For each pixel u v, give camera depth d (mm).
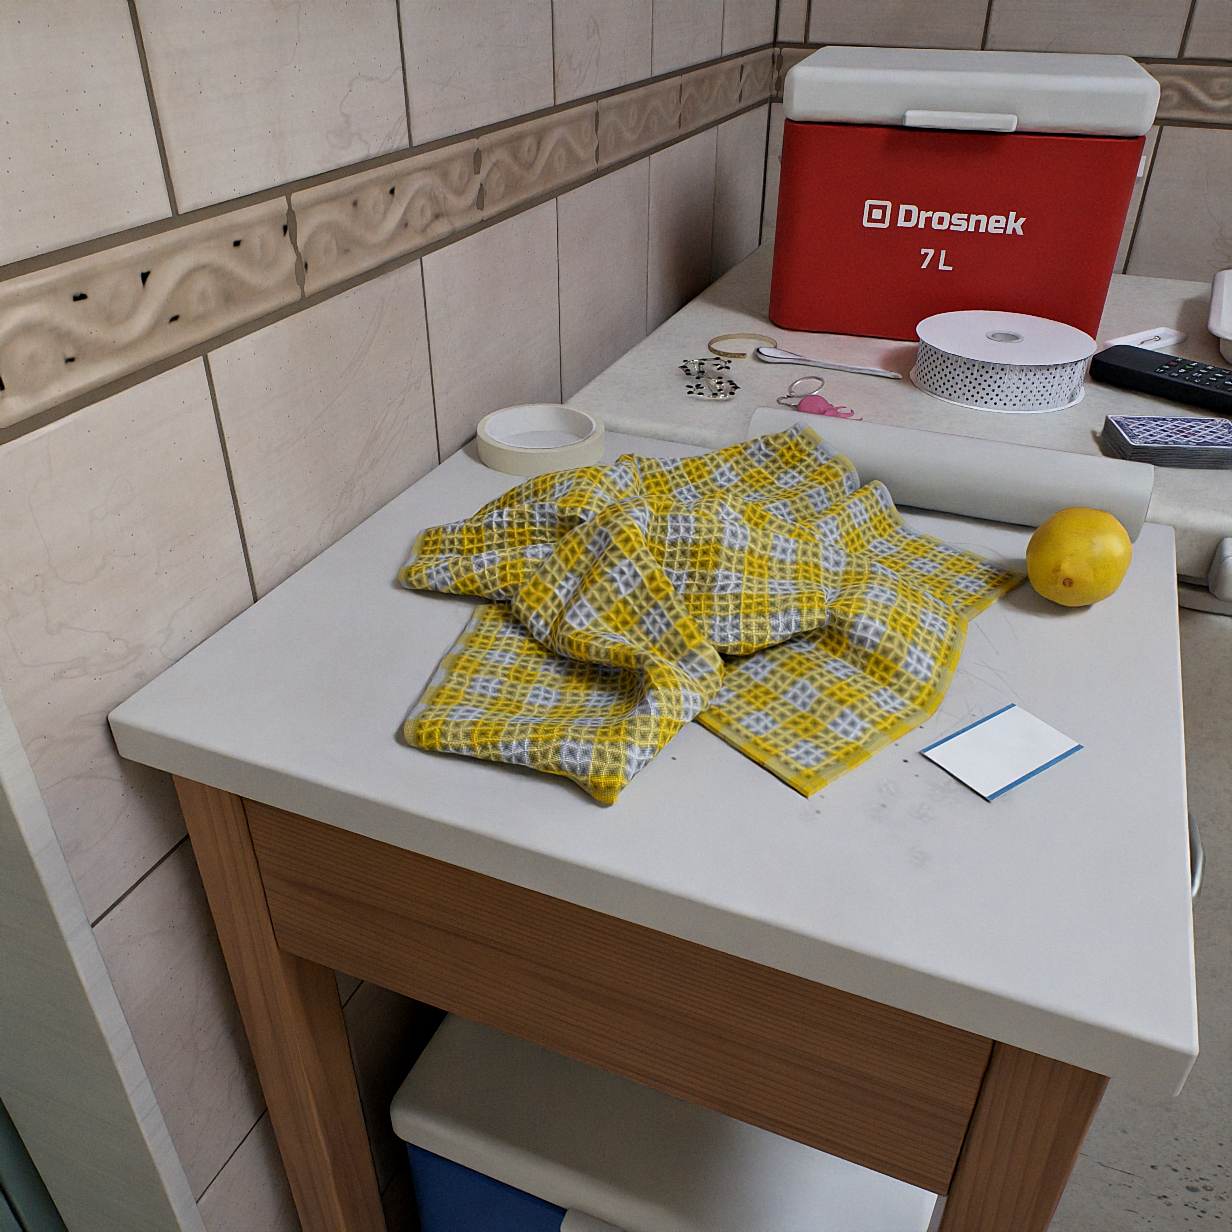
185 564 556
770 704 523
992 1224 472
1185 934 410
